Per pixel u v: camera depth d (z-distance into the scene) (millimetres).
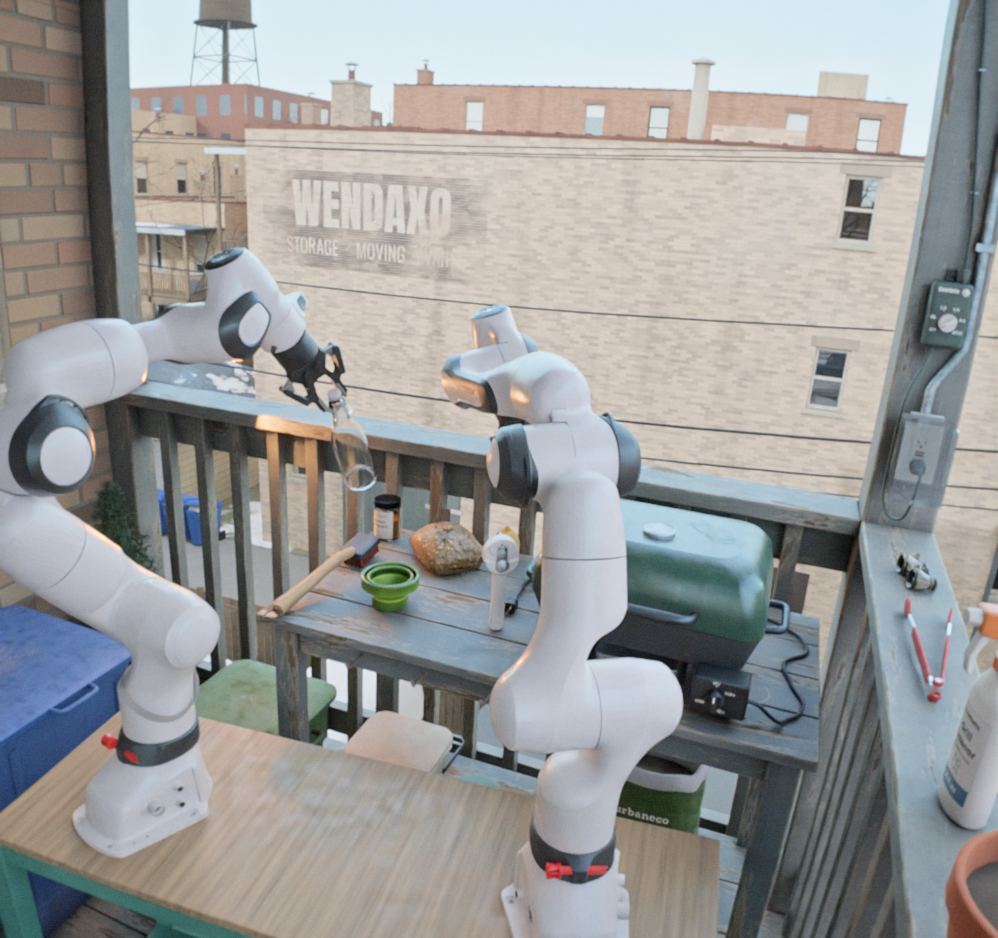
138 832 1195
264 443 2204
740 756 1344
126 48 2029
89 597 1044
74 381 987
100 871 1129
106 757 1366
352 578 1754
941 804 837
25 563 964
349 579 1749
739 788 1955
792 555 1739
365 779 1364
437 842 1241
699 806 1759
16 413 929
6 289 1946
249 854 1191
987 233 1386
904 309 1519
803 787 1859
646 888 1178
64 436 923
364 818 1279
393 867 1188
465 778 1774
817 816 1710
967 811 793
